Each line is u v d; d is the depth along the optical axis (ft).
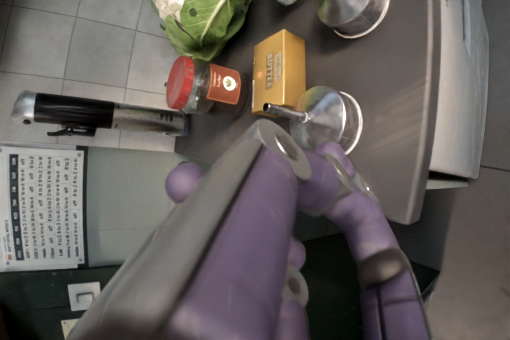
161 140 2.108
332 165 0.302
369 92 0.780
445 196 2.826
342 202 0.318
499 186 2.289
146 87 1.941
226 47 1.548
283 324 0.289
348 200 0.320
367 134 0.787
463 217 2.621
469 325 2.362
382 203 0.737
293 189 0.178
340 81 0.872
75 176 1.732
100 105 1.493
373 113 0.769
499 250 2.227
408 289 0.242
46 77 1.457
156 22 1.866
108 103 1.538
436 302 2.763
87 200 1.830
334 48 0.891
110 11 1.624
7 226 1.437
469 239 2.534
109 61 1.717
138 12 1.757
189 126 1.945
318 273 2.611
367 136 0.787
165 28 1.224
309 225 3.626
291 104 0.947
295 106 0.903
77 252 1.809
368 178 0.781
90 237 1.880
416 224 3.122
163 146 2.129
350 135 0.783
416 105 0.654
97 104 1.482
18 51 1.291
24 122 1.234
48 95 1.295
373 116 0.769
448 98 0.946
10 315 1.438
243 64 1.380
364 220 0.338
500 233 2.240
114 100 1.806
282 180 0.168
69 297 1.735
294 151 0.224
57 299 1.691
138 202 2.105
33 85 1.411
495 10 2.171
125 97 1.854
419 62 0.639
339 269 2.748
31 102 1.210
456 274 2.611
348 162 0.413
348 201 0.320
